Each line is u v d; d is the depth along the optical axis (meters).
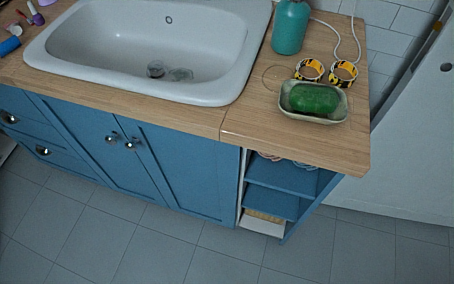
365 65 0.541
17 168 1.324
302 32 0.513
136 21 0.726
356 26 0.628
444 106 0.582
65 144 0.845
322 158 0.417
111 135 0.621
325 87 0.451
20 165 1.335
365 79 0.516
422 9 0.576
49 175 1.303
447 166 0.765
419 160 0.777
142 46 0.758
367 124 0.449
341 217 1.183
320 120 0.429
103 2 0.687
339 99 0.468
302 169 0.687
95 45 0.730
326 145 0.424
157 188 0.915
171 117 0.459
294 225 0.848
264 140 0.430
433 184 0.868
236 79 0.485
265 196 0.872
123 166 0.855
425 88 0.554
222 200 0.800
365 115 0.461
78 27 0.670
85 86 0.505
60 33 0.620
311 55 0.557
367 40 0.697
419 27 0.615
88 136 0.735
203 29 0.685
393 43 0.677
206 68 0.704
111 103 0.481
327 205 1.217
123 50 0.752
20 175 1.300
